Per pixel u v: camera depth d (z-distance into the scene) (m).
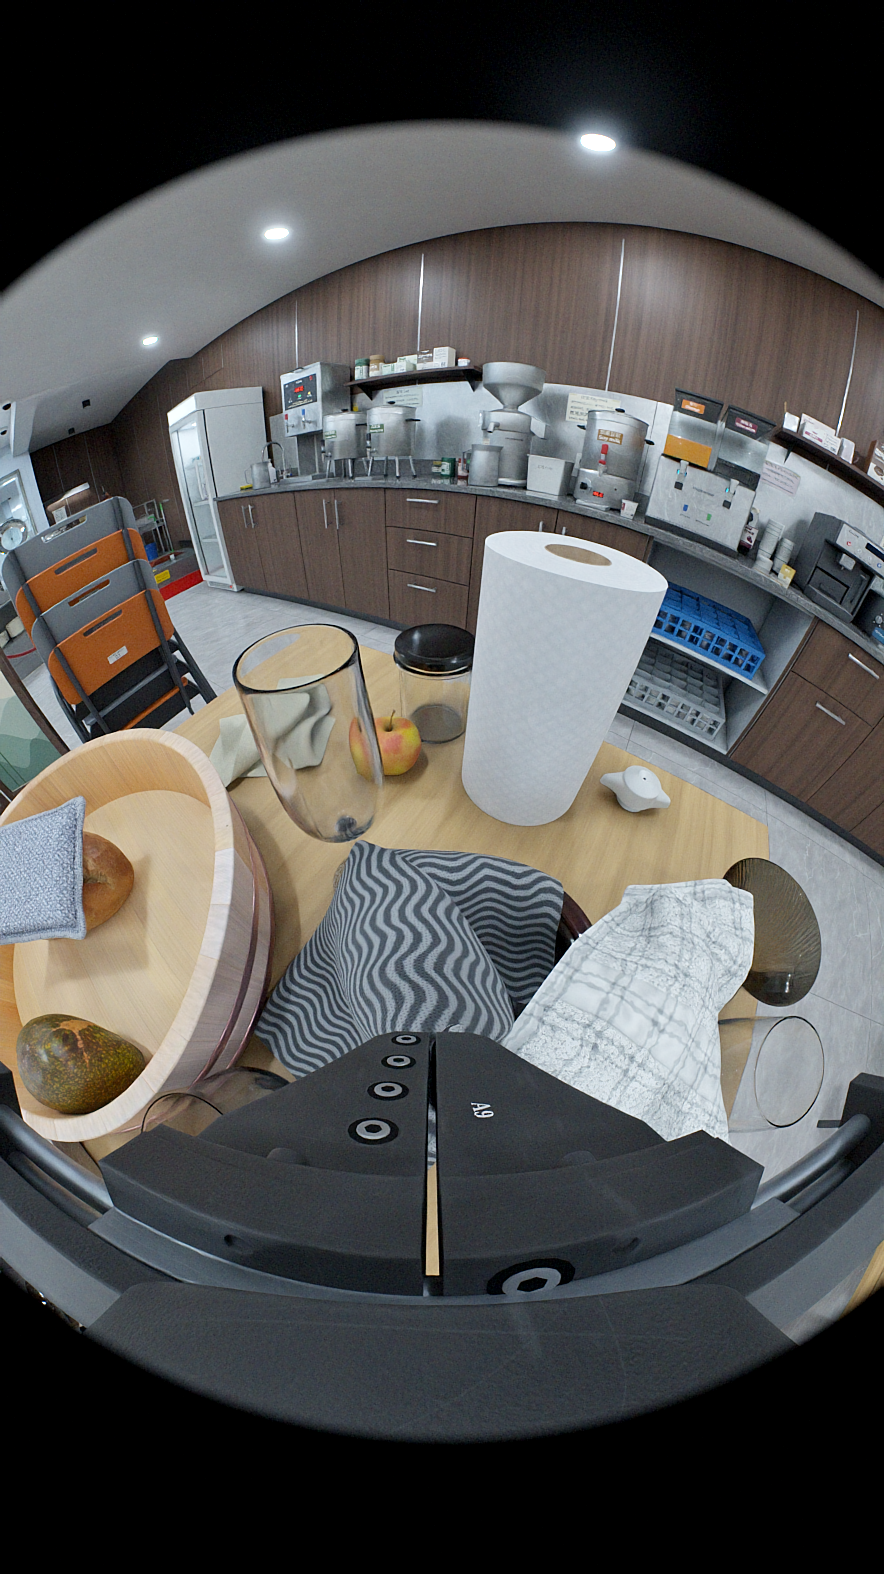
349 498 1.478
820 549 0.737
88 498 2.767
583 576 0.165
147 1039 0.167
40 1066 0.079
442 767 0.380
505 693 0.238
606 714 0.240
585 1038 0.118
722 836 0.336
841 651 0.780
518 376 0.867
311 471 1.927
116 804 0.297
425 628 0.354
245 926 0.199
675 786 0.380
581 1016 0.127
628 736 1.559
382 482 1.318
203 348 1.235
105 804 0.295
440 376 1.191
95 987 0.179
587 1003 0.132
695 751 1.530
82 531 0.431
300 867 0.298
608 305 0.584
